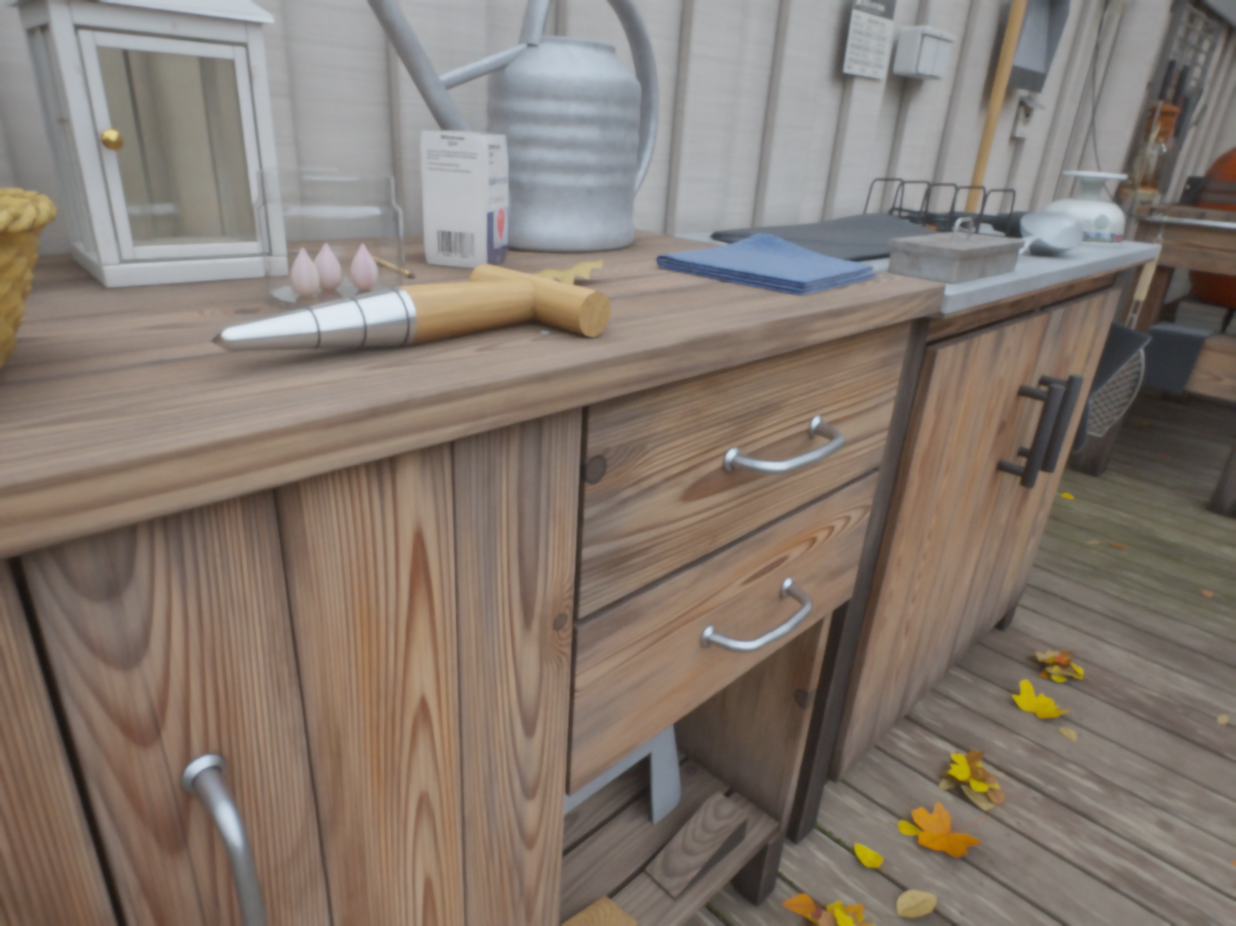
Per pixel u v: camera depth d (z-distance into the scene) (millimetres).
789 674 1003
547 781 593
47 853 336
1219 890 1204
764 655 801
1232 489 2462
